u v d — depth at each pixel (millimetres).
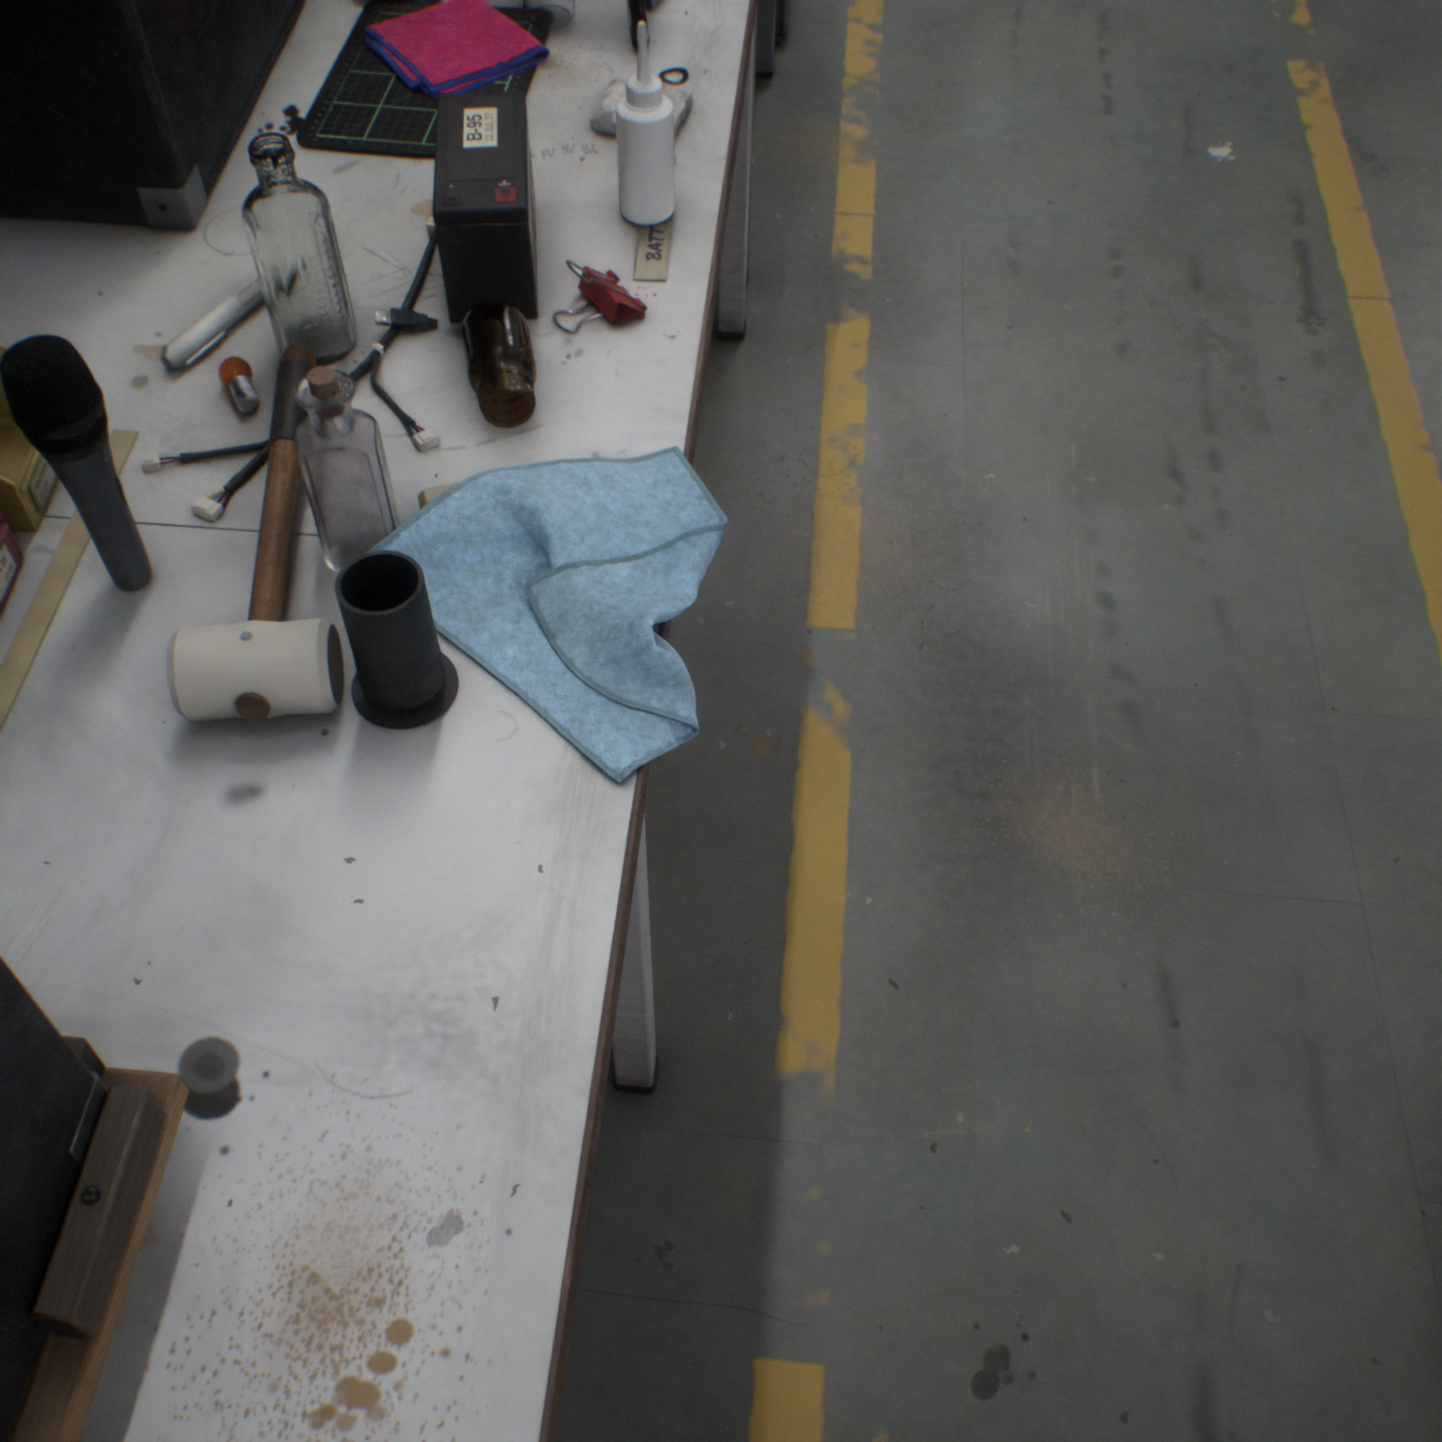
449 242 1049
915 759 1855
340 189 1207
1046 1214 1518
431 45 1312
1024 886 1746
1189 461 2167
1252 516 2100
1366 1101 1587
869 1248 1499
